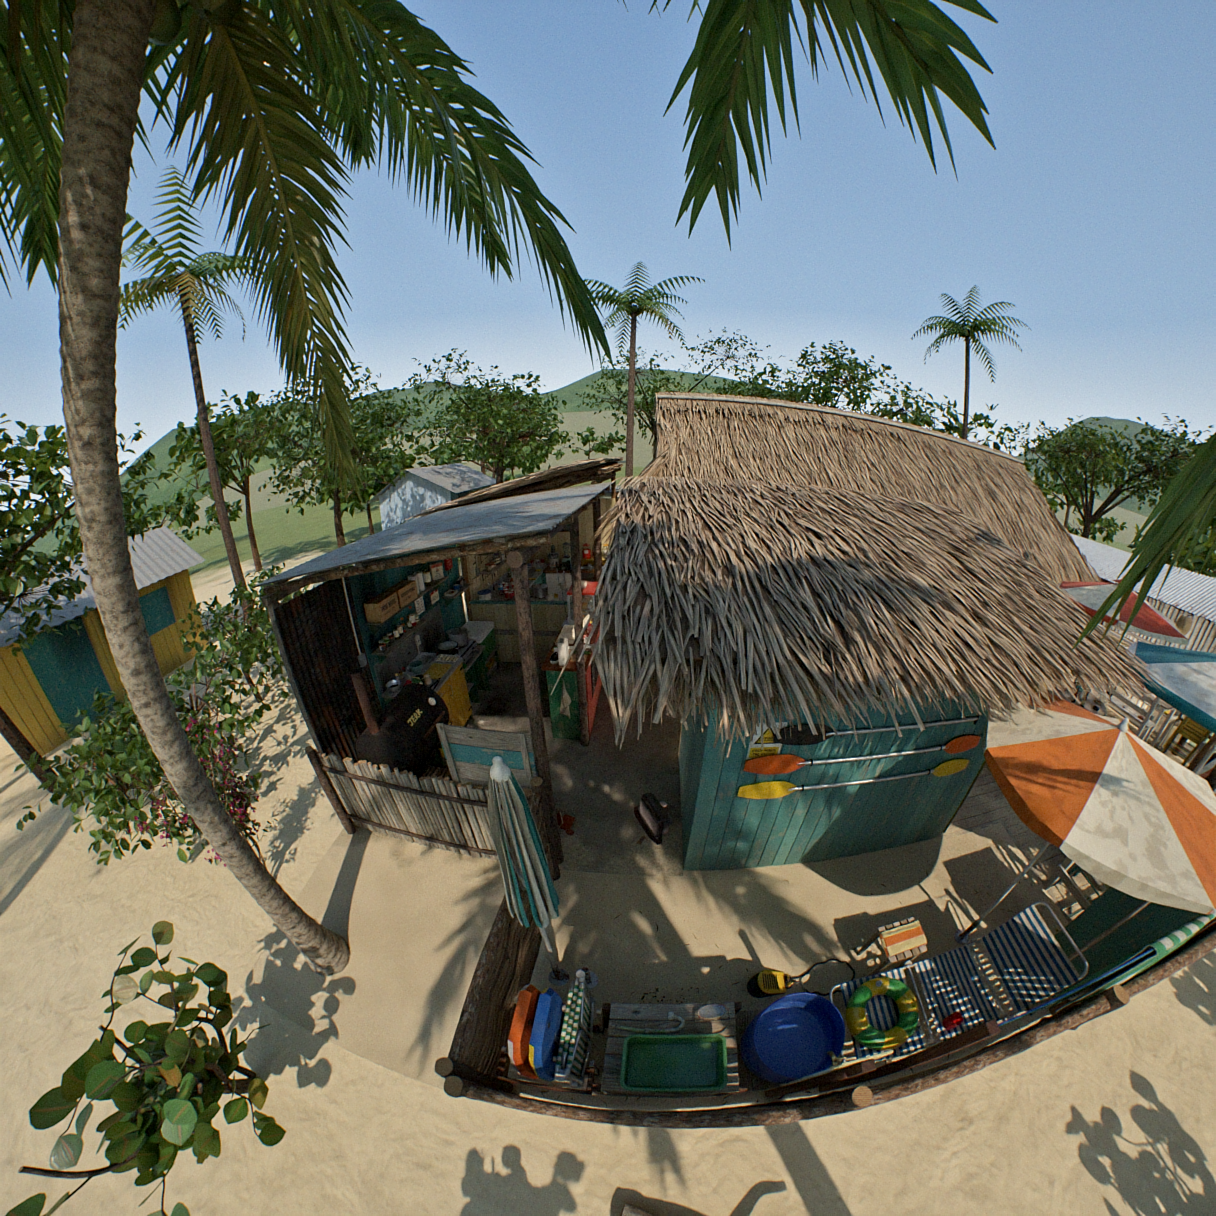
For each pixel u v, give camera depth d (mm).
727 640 1740
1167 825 545
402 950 2110
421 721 3308
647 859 3117
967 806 2938
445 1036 1532
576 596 3925
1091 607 2550
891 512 3163
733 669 1628
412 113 660
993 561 2288
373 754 2982
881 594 1973
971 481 4671
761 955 2133
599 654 1718
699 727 2775
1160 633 1777
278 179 722
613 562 2338
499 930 1567
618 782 4042
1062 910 1462
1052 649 1393
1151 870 500
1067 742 1137
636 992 1966
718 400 5451
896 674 1444
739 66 349
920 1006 1366
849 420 5214
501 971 1621
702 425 5320
